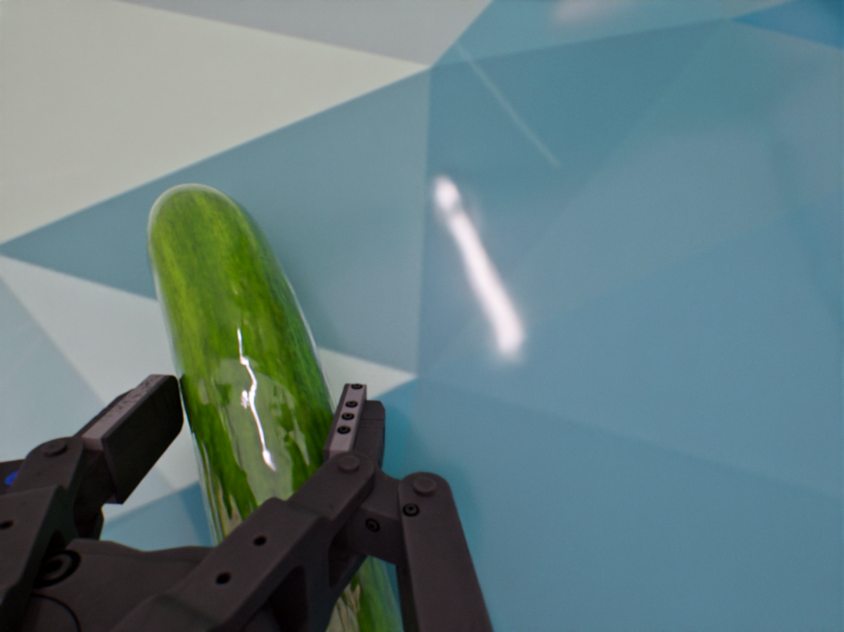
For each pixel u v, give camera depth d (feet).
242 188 0.755
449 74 0.763
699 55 0.719
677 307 0.630
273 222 0.733
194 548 0.313
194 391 0.494
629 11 0.753
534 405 0.620
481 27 0.778
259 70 0.810
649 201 0.671
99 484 0.412
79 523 0.398
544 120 0.722
